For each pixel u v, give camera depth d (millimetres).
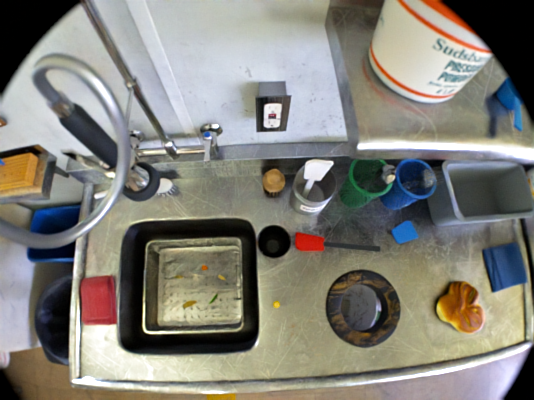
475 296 659
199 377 658
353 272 710
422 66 246
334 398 1422
